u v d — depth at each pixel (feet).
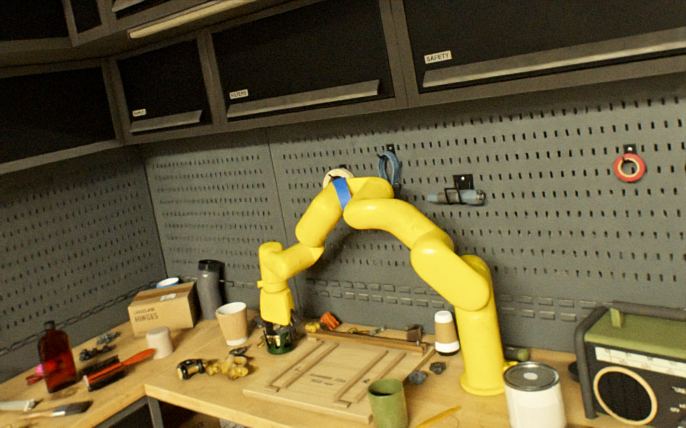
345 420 4.709
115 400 5.757
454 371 5.133
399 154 5.763
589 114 4.647
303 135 6.461
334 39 5.224
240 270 7.459
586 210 4.783
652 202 4.478
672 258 4.695
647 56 3.776
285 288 6.024
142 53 6.935
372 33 4.980
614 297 4.762
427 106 5.494
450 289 4.479
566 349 5.074
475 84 4.659
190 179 7.756
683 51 3.652
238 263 7.460
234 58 6.008
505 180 5.156
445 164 5.481
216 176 7.832
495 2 4.309
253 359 6.088
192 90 6.476
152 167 8.213
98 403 5.755
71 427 5.404
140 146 8.609
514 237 5.192
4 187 6.870
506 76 4.351
